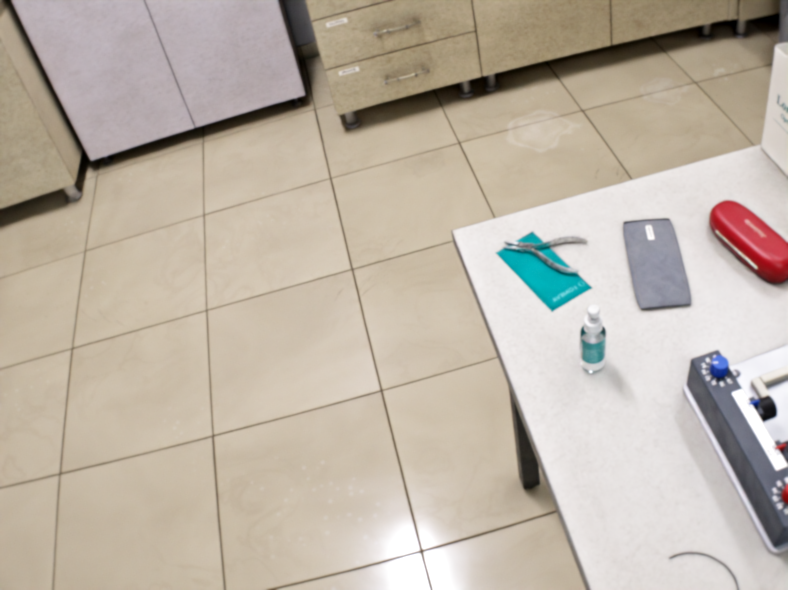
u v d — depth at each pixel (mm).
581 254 1116
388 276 2211
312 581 1586
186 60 2664
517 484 1677
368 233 2356
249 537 1686
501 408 1830
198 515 1746
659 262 1068
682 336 979
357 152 2665
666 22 2689
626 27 2670
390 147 2653
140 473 1857
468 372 1923
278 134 2835
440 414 1848
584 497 845
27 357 2223
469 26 2541
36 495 1848
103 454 1917
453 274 2173
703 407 869
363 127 2768
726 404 822
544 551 1551
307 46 3174
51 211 2762
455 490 1693
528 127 2604
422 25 2501
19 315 2370
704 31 2826
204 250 2435
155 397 2030
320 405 1926
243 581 1607
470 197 2395
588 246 1125
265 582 1599
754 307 989
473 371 1923
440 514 1656
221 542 1688
